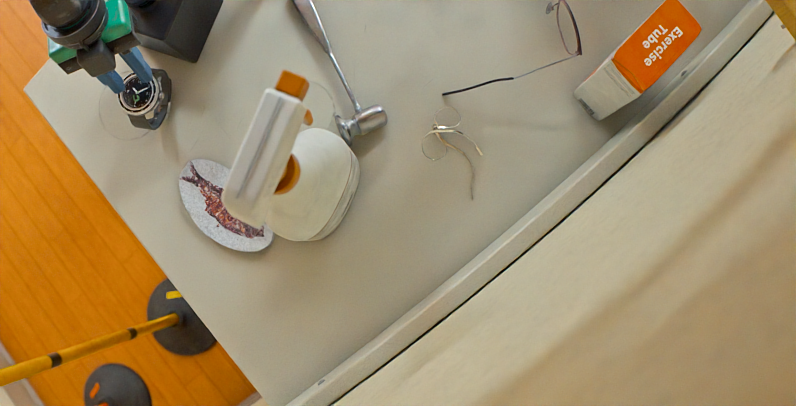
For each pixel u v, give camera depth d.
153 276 1.617
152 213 0.662
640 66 0.368
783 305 0.103
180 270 0.656
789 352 0.089
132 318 1.649
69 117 0.689
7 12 1.721
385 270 0.581
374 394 0.436
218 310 0.645
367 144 0.577
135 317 1.646
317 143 0.453
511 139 0.528
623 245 0.260
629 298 0.198
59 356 1.011
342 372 0.531
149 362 1.643
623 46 0.371
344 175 0.478
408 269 0.573
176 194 0.650
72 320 1.718
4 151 1.758
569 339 0.217
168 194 0.654
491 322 0.353
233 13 0.611
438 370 0.350
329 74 0.583
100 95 0.673
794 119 0.172
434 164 0.556
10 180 1.757
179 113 0.641
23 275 1.766
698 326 0.135
